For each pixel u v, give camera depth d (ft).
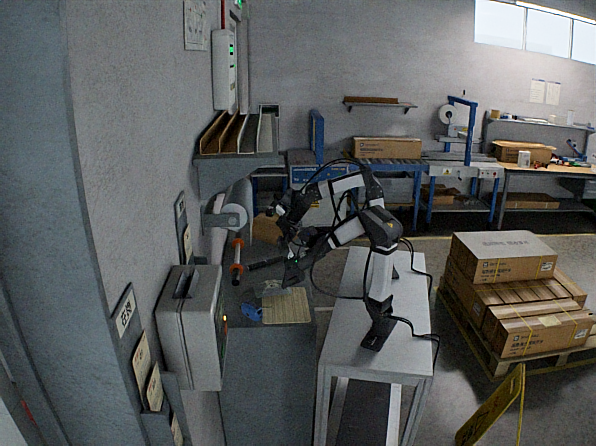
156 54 2.659
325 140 15.173
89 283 1.673
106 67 1.801
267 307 5.269
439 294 10.758
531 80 14.332
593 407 6.546
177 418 2.600
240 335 4.950
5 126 1.375
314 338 5.014
